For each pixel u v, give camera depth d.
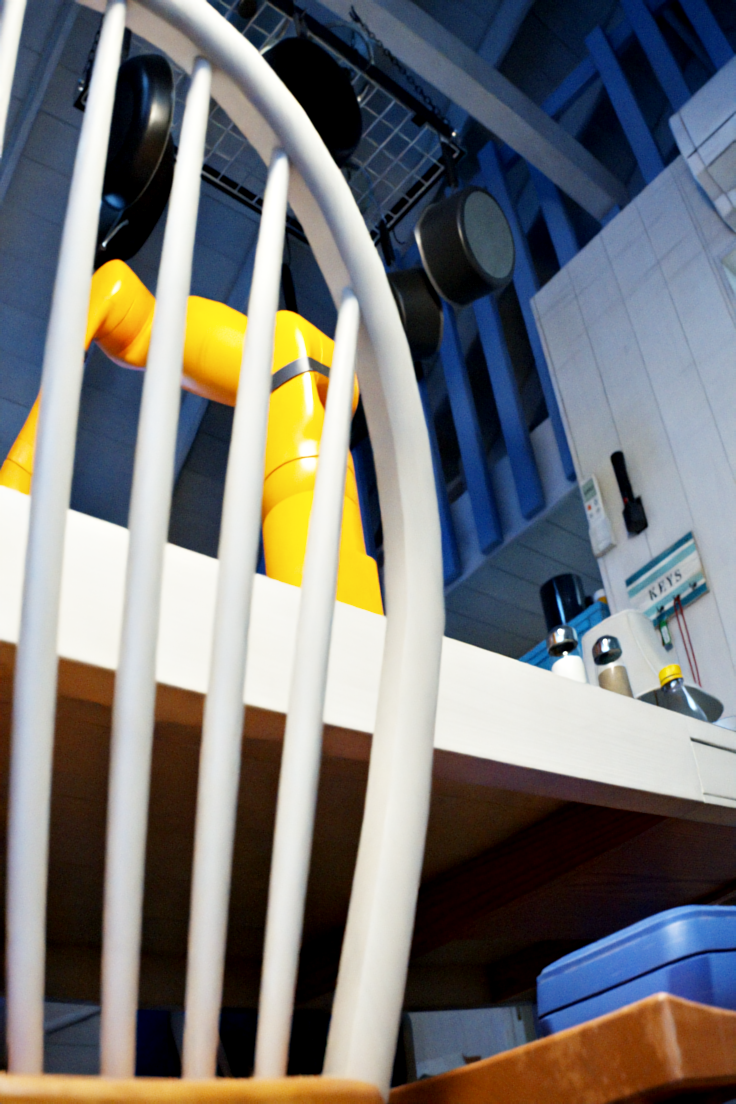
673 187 2.591
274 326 0.484
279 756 0.854
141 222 1.640
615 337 2.679
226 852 0.391
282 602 0.675
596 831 1.056
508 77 4.703
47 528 0.367
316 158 0.532
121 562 0.593
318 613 0.465
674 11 4.811
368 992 0.441
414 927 1.246
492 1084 0.490
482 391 5.632
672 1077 0.413
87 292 0.406
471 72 2.820
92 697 0.578
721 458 2.334
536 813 1.101
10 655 0.526
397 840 0.480
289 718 0.447
